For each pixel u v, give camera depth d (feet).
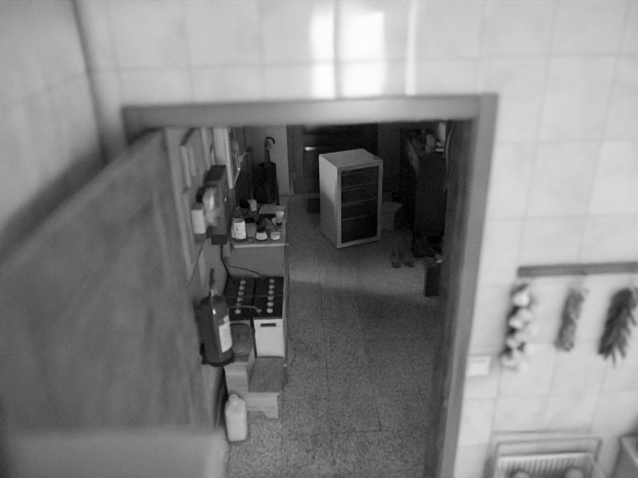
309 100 5.072
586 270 5.954
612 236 5.839
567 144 5.371
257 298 12.028
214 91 5.049
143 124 5.122
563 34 4.914
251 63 4.949
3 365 2.618
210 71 4.969
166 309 5.276
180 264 5.756
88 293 3.605
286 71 4.990
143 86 5.009
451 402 6.740
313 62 4.966
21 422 2.759
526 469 7.216
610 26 4.893
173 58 4.909
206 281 10.423
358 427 10.839
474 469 7.342
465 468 7.328
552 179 5.531
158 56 4.897
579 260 5.958
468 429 7.014
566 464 7.360
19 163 3.692
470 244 5.779
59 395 3.195
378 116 5.151
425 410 11.208
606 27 4.896
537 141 5.349
